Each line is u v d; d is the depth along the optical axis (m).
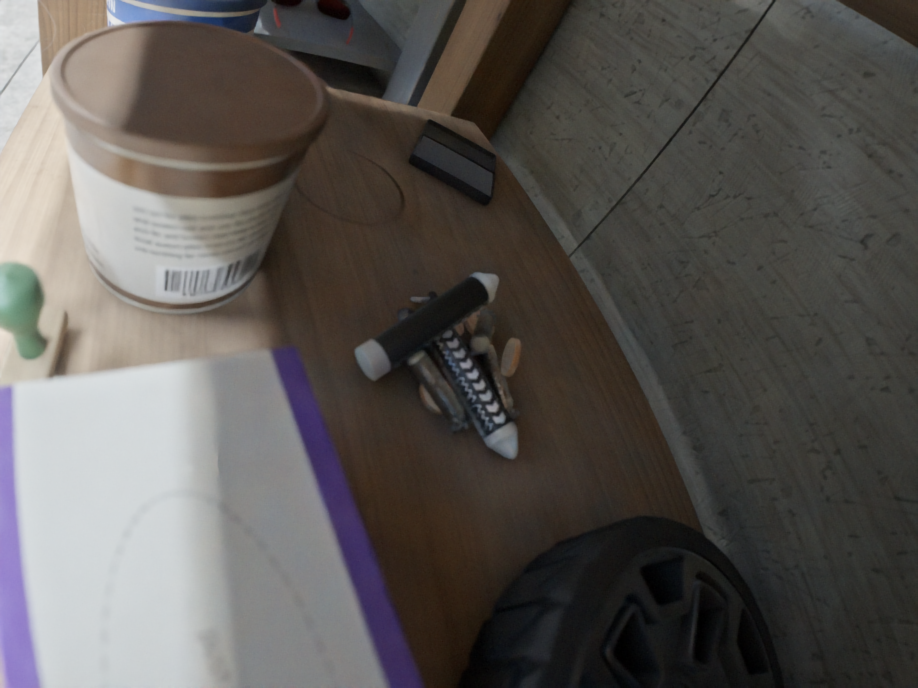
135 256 0.220
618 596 0.145
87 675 0.092
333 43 0.681
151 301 0.250
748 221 0.255
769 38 0.214
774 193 0.231
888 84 0.135
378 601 0.121
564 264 0.397
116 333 0.245
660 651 0.140
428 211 0.389
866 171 0.158
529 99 0.514
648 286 0.355
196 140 0.162
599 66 0.399
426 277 0.332
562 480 0.244
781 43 0.206
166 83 0.190
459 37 0.522
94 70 0.186
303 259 0.314
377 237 0.348
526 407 0.275
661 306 0.340
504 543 0.212
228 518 0.129
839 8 0.155
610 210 0.402
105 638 0.100
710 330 0.289
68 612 0.102
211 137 0.169
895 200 0.141
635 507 0.240
